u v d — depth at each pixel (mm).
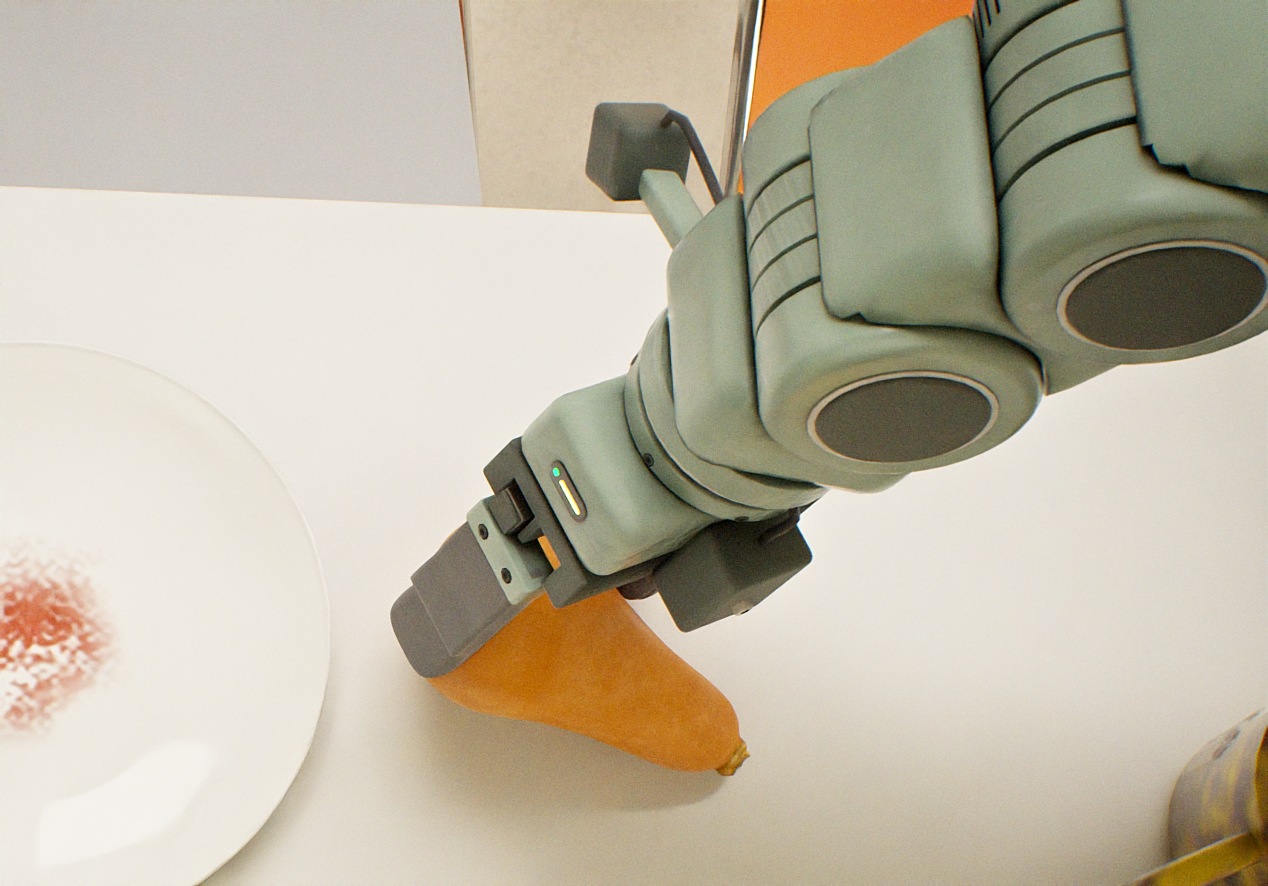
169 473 1036
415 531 1047
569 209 1847
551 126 1856
